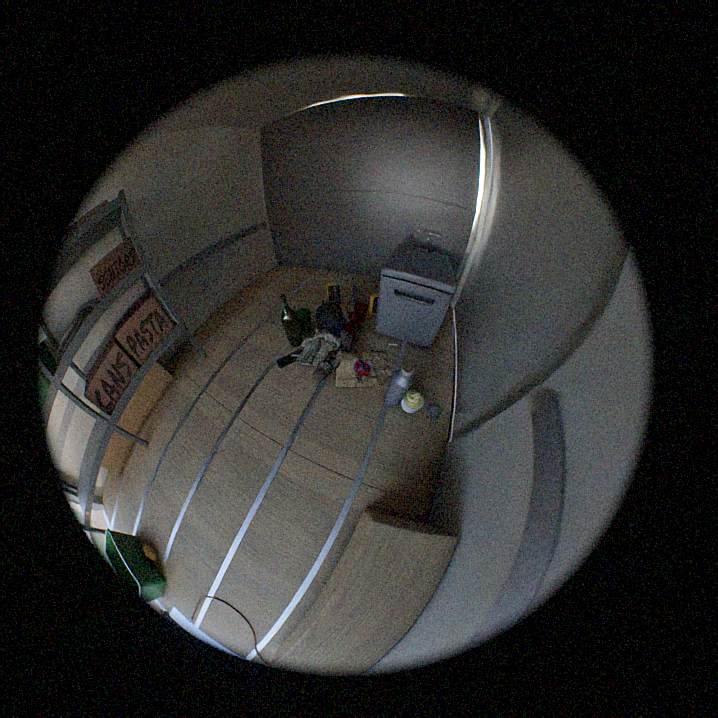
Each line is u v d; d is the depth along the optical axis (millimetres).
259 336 1025
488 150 280
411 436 658
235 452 611
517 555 75
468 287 988
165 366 899
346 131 524
